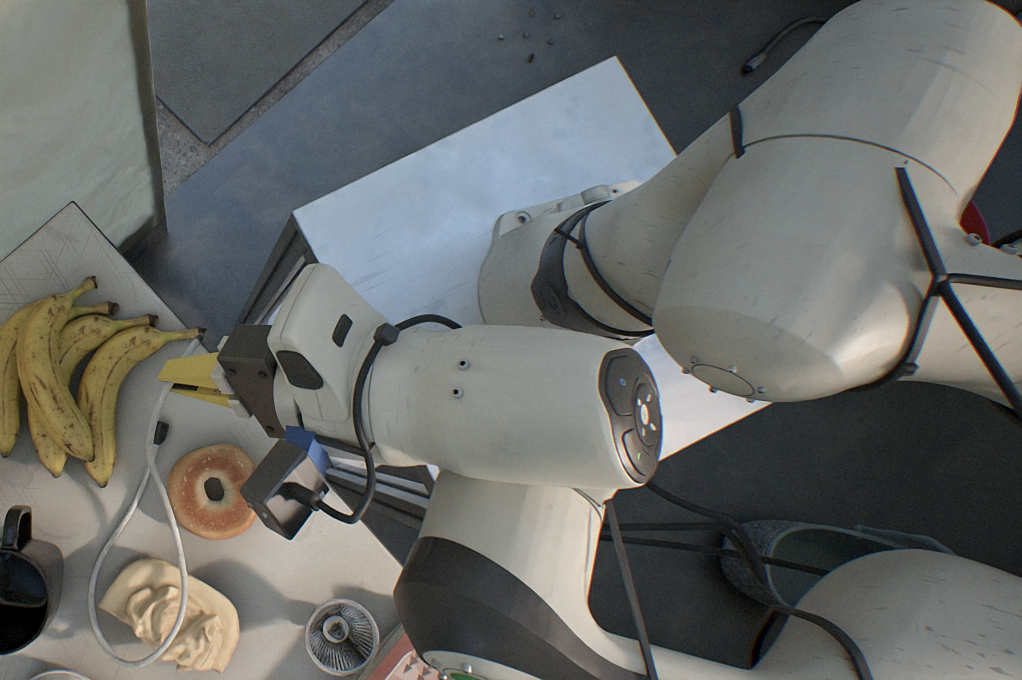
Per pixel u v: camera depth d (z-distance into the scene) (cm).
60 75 72.6
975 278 35.2
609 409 35.5
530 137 78.0
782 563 49.8
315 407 44.2
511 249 72.0
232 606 66.4
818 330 37.0
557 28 168.4
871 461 155.1
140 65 84.7
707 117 165.2
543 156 77.7
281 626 68.6
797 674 38.6
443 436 40.0
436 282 76.1
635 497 154.7
